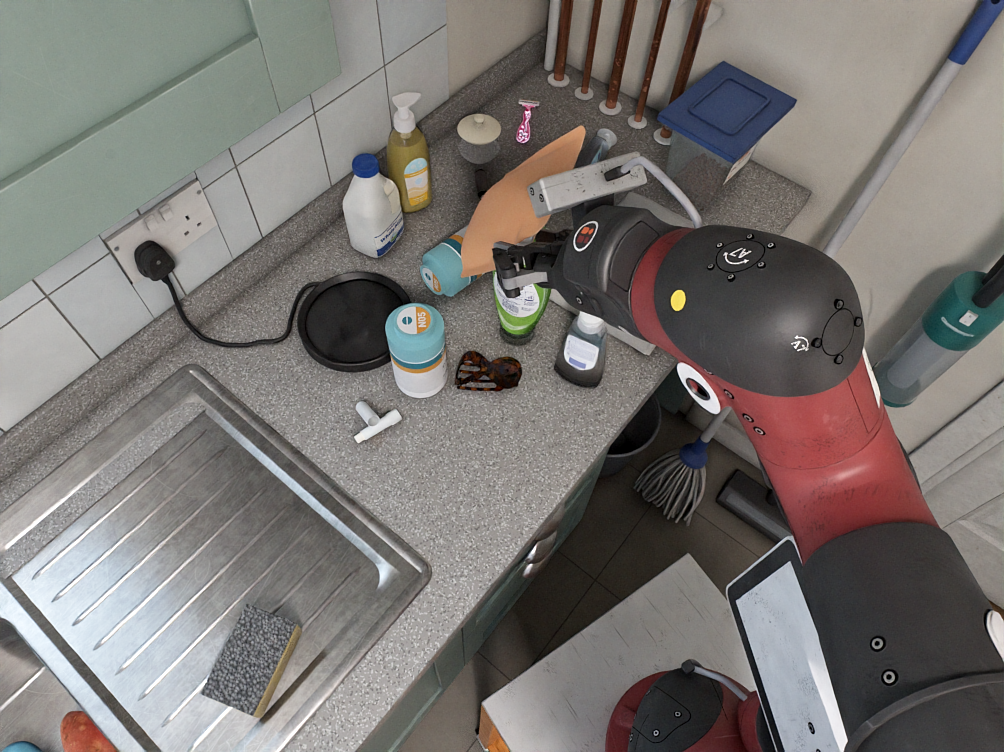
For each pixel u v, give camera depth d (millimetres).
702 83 1188
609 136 1322
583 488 1456
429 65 1218
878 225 1268
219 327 1116
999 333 1254
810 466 438
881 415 434
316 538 950
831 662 373
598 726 946
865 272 1353
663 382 2013
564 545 1879
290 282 1166
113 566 922
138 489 976
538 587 1820
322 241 1213
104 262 918
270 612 896
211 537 943
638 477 1985
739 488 1923
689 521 1878
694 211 459
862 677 345
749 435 460
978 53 986
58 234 480
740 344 381
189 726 828
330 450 1012
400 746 1480
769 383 388
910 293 1319
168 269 972
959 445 1468
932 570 366
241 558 933
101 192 488
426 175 1195
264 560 932
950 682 314
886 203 1230
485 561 936
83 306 931
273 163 1058
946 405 1439
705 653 998
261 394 1056
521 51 1404
